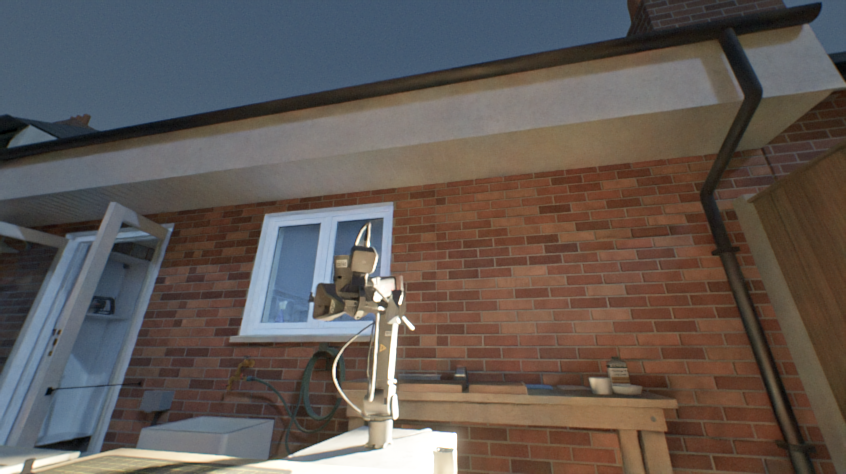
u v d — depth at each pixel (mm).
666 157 2144
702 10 2478
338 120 2196
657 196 2080
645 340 1804
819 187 1480
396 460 677
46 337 2963
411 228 2383
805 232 1550
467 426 1842
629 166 2195
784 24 1673
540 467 1697
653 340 1796
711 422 1617
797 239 1604
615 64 1875
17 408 2754
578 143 2006
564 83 1904
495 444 1777
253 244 2644
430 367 1998
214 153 2347
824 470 1468
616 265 1982
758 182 1979
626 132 1905
